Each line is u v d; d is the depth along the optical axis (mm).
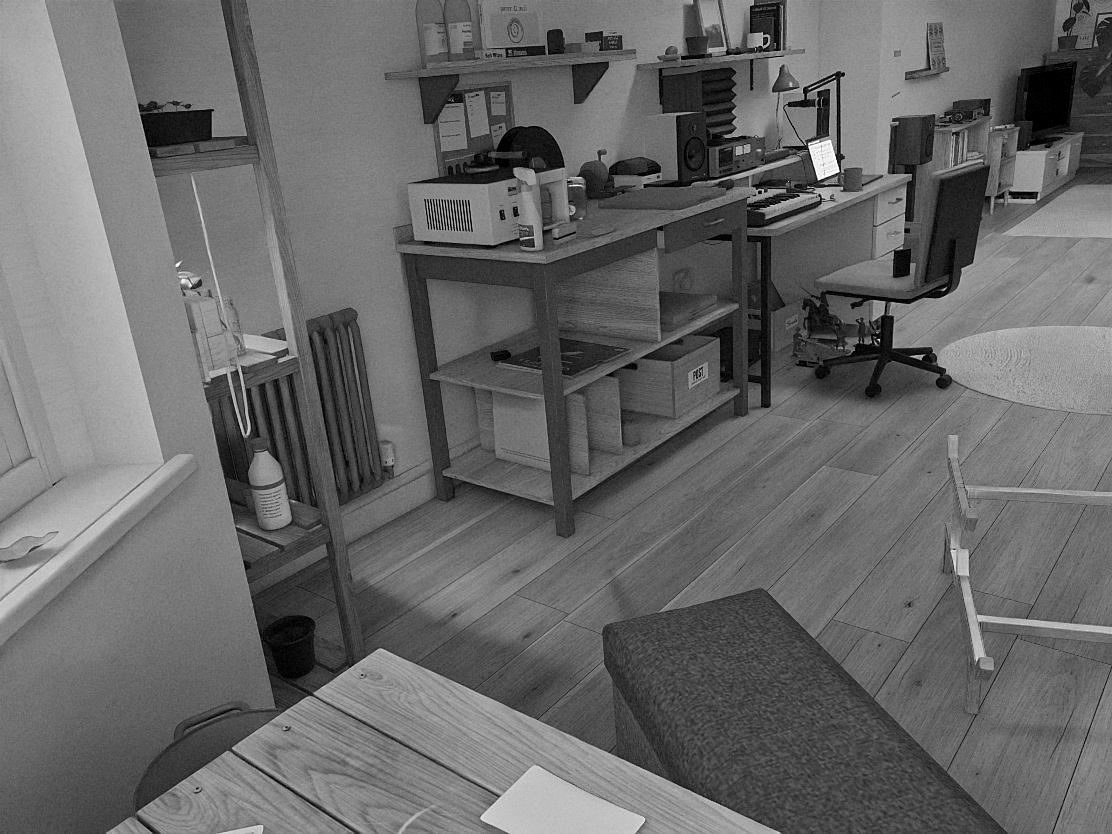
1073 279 5316
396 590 2680
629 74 3791
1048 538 2664
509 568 2745
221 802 781
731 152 3926
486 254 2680
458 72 2792
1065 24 8779
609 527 2937
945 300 5126
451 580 2707
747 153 4026
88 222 1239
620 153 3829
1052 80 8054
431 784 780
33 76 1177
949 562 2518
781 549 2722
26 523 1197
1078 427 3376
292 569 2814
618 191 3476
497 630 2445
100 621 1195
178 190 2361
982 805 1770
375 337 2948
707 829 711
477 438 3398
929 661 2183
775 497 3041
